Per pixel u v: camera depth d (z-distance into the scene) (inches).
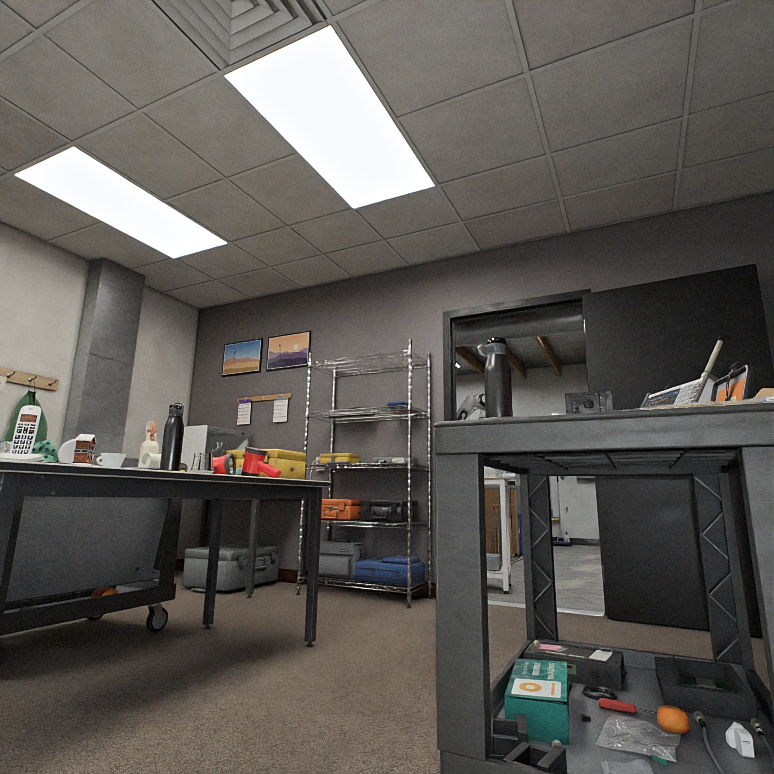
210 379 194.19
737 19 79.01
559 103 96.26
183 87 93.80
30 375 144.45
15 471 49.12
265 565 151.97
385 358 160.93
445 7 77.82
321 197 127.62
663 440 33.36
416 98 95.61
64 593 89.47
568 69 88.64
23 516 82.23
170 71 90.30
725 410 32.15
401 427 153.33
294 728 59.16
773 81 90.49
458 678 36.46
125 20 80.71
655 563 113.56
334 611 120.15
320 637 97.70
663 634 103.85
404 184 121.27
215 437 183.20
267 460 95.50
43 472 51.40
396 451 152.41
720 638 57.79
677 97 94.40
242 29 82.66
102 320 159.46
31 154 113.06
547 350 292.31
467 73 89.82
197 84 92.84
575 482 321.89
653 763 38.25
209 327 200.46
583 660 55.28
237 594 139.04
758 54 85.10
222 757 52.36
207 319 201.94
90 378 154.27
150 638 95.23
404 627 106.26
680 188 121.74
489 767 34.36
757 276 114.63
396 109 98.39
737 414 31.82
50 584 87.11
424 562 141.41
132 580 101.35
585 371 333.24
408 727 59.87
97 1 77.67
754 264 115.40
